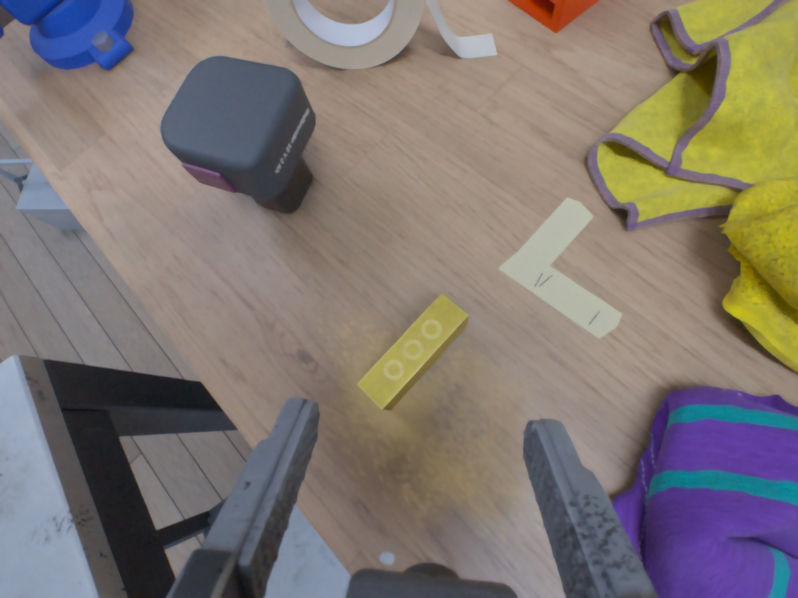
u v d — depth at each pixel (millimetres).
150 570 194
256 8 303
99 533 181
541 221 216
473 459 187
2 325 1380
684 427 157
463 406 195
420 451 192
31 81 323
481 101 245
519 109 238
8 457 187
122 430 270
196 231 252
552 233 213
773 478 137
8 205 1543
